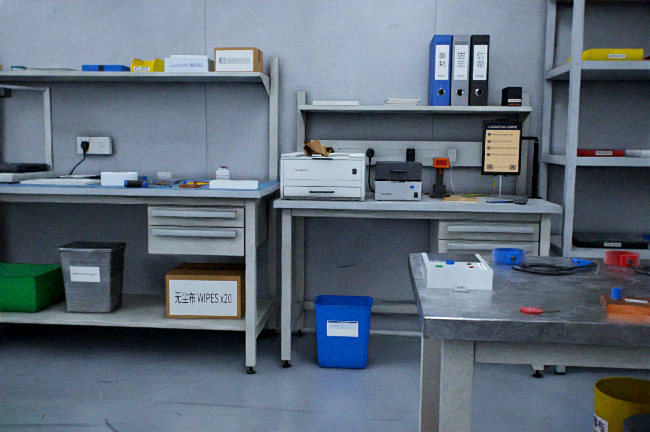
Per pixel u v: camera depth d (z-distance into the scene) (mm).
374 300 3452
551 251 3348
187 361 3019
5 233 3582
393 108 3032
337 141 3324
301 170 2837
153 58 3411
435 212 2824
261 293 3499
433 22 3275
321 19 3319
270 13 3337
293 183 2846
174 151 3455
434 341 1294
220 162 3441
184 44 3390
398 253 3415
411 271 1194
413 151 3262
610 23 3206
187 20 3375
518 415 2462
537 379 2840
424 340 1295
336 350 2938
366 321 2906
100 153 3453
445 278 1023
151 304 3247
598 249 2883
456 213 2817
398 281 3431
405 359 3082
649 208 3285
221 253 2814
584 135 3273
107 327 3550
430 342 1295
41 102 3486
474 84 2996
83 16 3418
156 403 2535
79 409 2470
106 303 3060
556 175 3306
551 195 3318
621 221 3303
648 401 1223
